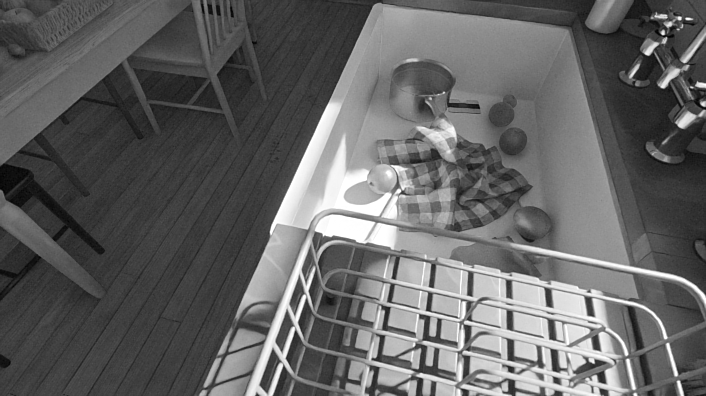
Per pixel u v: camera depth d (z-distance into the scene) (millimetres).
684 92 542
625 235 519
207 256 1477
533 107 1036
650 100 659
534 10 889
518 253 687
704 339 394
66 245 1497
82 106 2056
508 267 699
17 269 1427
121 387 1176
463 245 750
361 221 782
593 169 636
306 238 317
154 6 1341
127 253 1479
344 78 747
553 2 903
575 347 363
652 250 462
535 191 843
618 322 404
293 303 411
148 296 1368
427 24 960
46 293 1368
